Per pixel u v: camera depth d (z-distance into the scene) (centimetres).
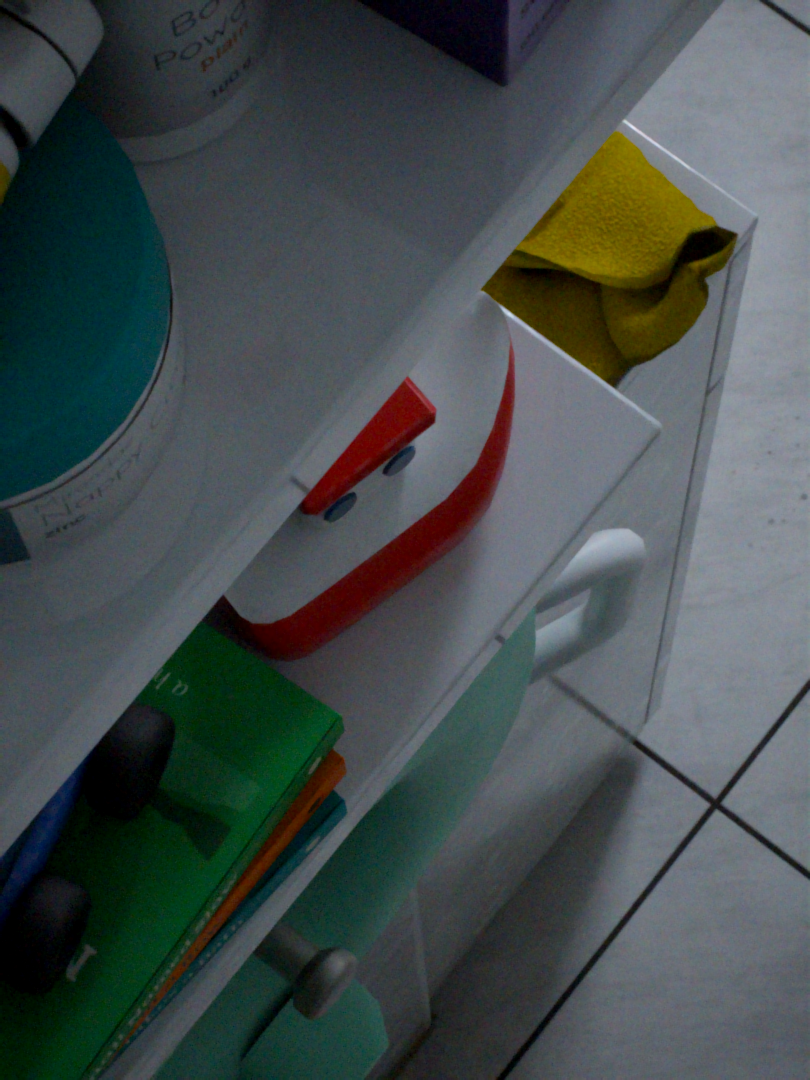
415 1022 182.0
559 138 48.6
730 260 123.1
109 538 46.7
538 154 48.5
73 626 46.3
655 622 166.9
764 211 204.5
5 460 42.5
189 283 48.0
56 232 43.0
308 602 66.5
